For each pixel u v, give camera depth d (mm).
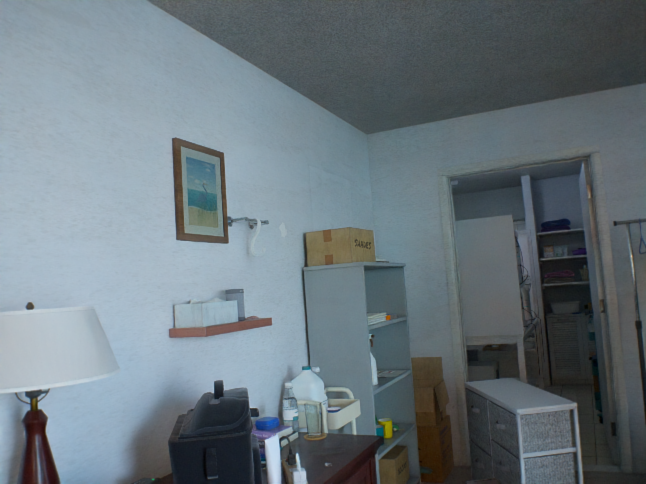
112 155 1856
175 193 2122
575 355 6151
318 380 2568
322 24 2396
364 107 3571
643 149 3410
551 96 3587
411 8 2305
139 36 2031
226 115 2510
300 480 1517
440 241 3939
